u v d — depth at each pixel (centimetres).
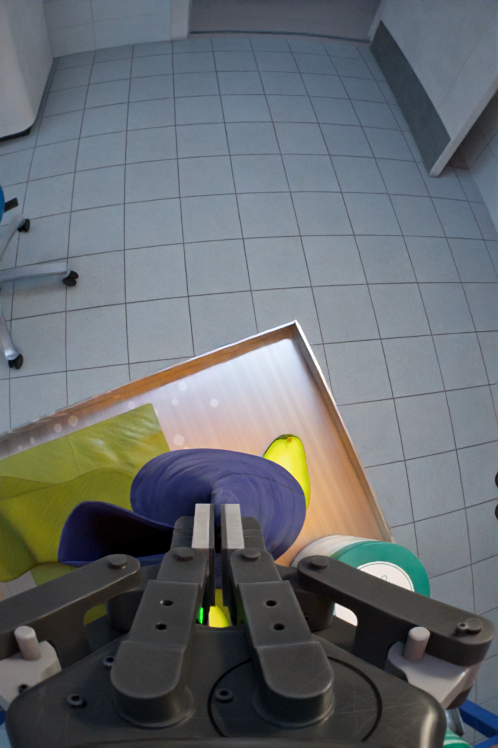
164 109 166.8
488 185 169.7
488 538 137.8
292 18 200.1
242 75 178.2
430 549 134.7
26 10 109.8
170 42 181.7
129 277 145.1
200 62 178.4
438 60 141.0
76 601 9.6
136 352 139.1
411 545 134.4
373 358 148.4
